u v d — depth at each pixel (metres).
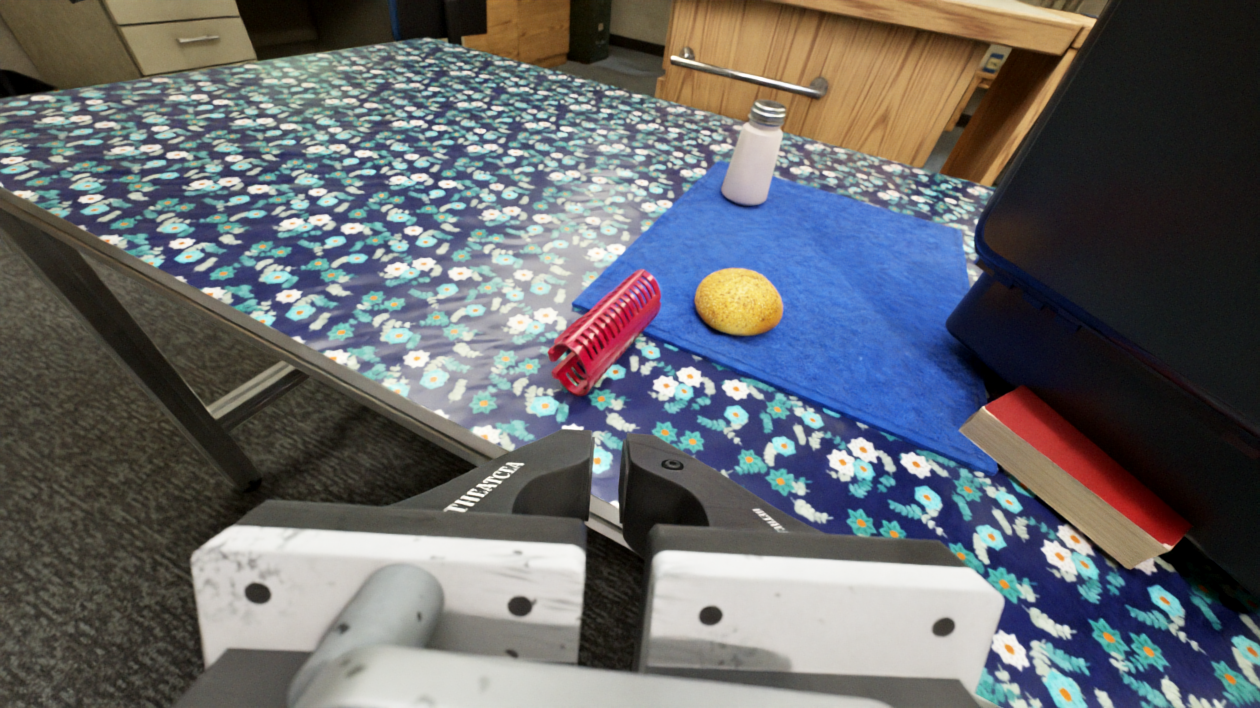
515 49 3.373
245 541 0.051
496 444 0.281
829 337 0.391
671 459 0.111
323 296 0.359
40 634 0.779
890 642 0.056
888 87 0.846
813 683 0.055
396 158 0.553
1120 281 0.243
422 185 0.511
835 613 0.055
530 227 0.473
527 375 0.325
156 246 0.380
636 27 4.665
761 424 0.317
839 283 0.456
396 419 0.355
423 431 0.345
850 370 0.363
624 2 4.576
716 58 0.932
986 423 0.311
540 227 0.475
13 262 1.423
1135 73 0.221
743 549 0.058
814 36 0.846
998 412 0.309
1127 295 0.242
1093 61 0.234
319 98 0.667
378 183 0.502
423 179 0.522
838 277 0.464
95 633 0.789
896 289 0.461
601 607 0.912
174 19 1.503
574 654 0.054
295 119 0.602
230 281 0.359
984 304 0.353
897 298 0.449
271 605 0.051
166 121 0.552
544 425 0.295
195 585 0.050
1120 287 0.244
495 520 0.059
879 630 0.055
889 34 0.802
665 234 0.487
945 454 0.313
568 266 0.429
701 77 0.964
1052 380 0.316
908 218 0.593
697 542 0.059
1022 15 0.706
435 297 0.374
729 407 0.325
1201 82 0.201
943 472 0.306
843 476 0.294
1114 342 0.257
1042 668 0.225
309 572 0.051
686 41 0.936
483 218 0.475
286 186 0.475
